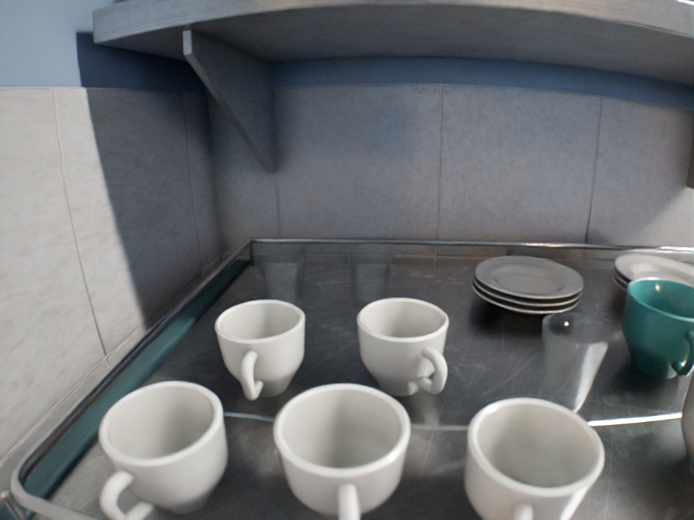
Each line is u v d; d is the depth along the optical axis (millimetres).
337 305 433
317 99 521
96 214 325
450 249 574
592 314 390
